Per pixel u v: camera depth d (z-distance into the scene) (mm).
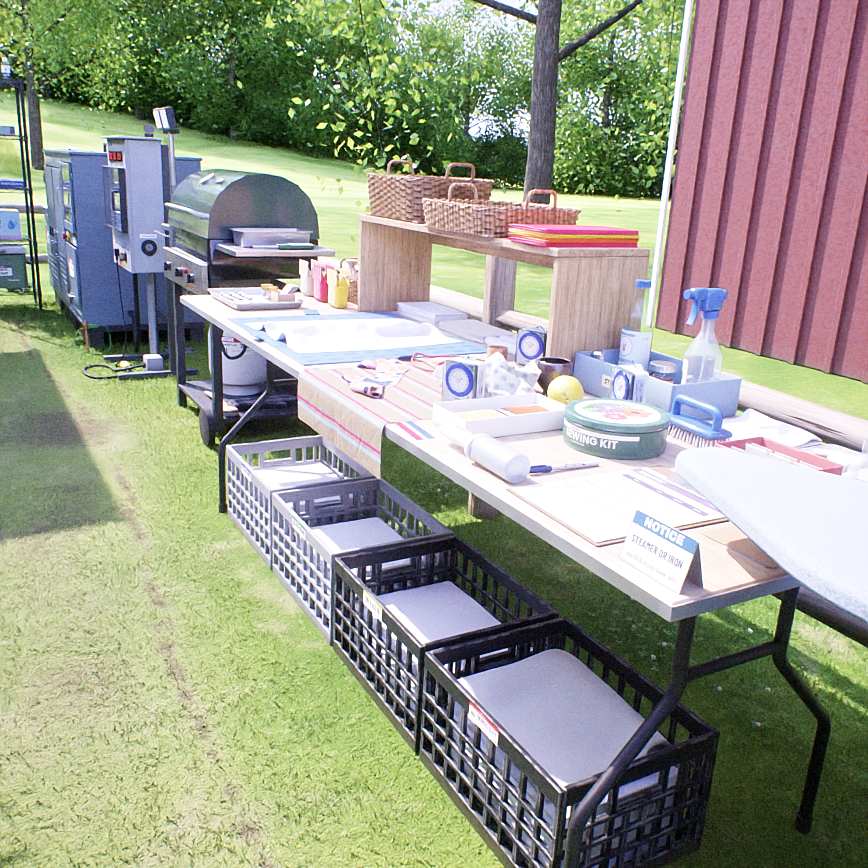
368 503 2788
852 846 1696
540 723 1722
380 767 1849
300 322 2628
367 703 2065
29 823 1647
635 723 1653
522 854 1633
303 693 2081
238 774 1806
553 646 1968
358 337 2432
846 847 1693
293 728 1961
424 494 3397
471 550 2299
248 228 3598
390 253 2881
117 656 2204
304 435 4046
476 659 1863
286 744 1906
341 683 2139
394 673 1960
